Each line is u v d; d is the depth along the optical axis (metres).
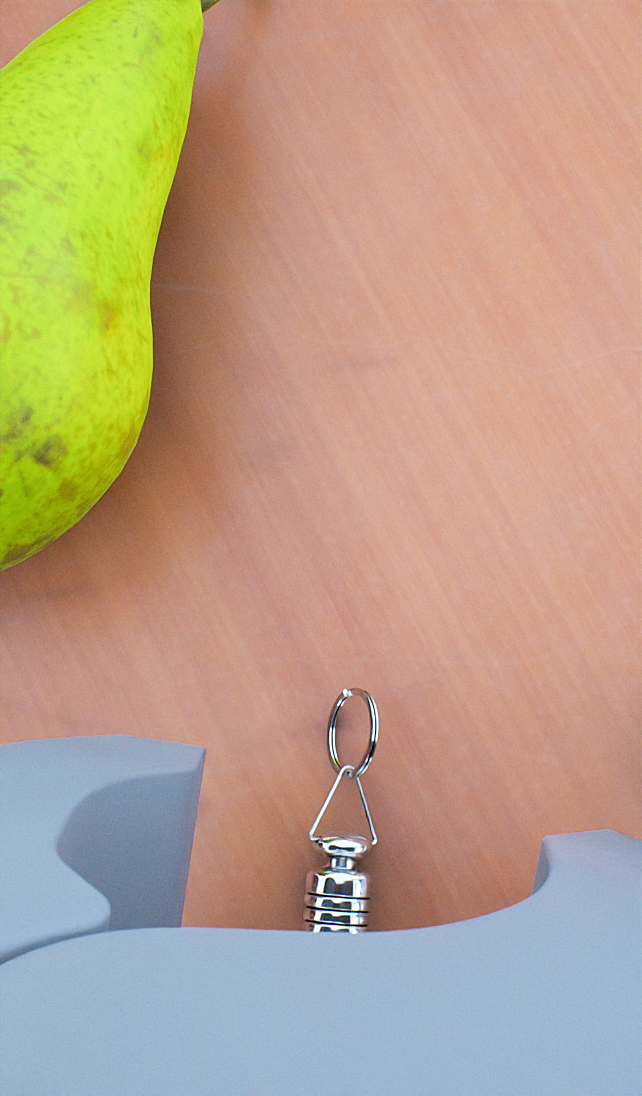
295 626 0.258
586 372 0.257
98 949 0.129
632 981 0.138
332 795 0.246
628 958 0.142
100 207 0.233
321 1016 0.124
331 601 0.258
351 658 0.256
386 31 0.272
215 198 0.272
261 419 0.265
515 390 0.259
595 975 0.138
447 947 0.139
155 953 0.130
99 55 0.240
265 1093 0.112
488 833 0.248
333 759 0.251
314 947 0.135
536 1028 0.127
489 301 0.262
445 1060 0.120
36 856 0.145
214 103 0.275
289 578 0.260
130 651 0.262
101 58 0.240
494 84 0.267
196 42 0.256
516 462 0.257
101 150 0.235
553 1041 0.125
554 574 0.253
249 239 0.270
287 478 0.263
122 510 0.266
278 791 0.255
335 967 0.132
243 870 0.254
